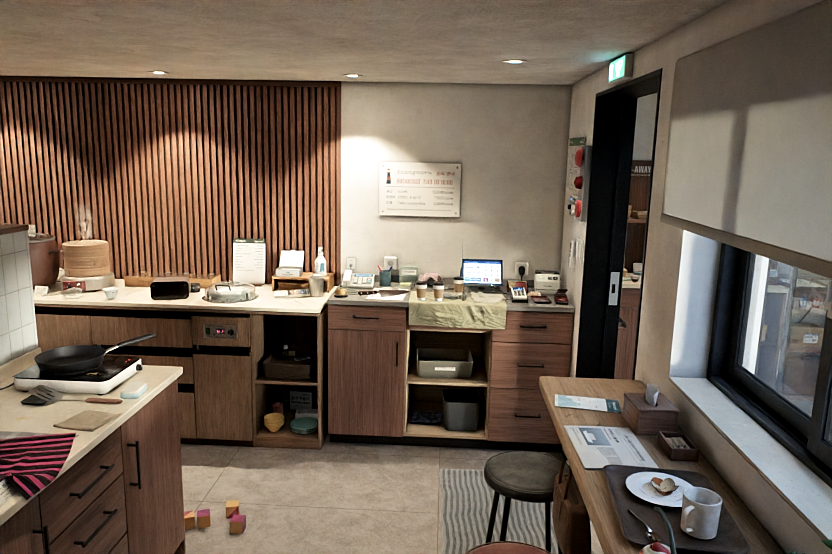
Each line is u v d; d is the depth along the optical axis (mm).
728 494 1611
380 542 2978
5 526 1635
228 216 4249
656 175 2319
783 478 1466
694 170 1798
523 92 4001
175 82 4103
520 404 3799
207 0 1884
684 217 1862
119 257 4352
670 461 1778
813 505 1355
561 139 4040
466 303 3700
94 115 4174
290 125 4133
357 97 4062
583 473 1701
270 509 3229
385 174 4125
